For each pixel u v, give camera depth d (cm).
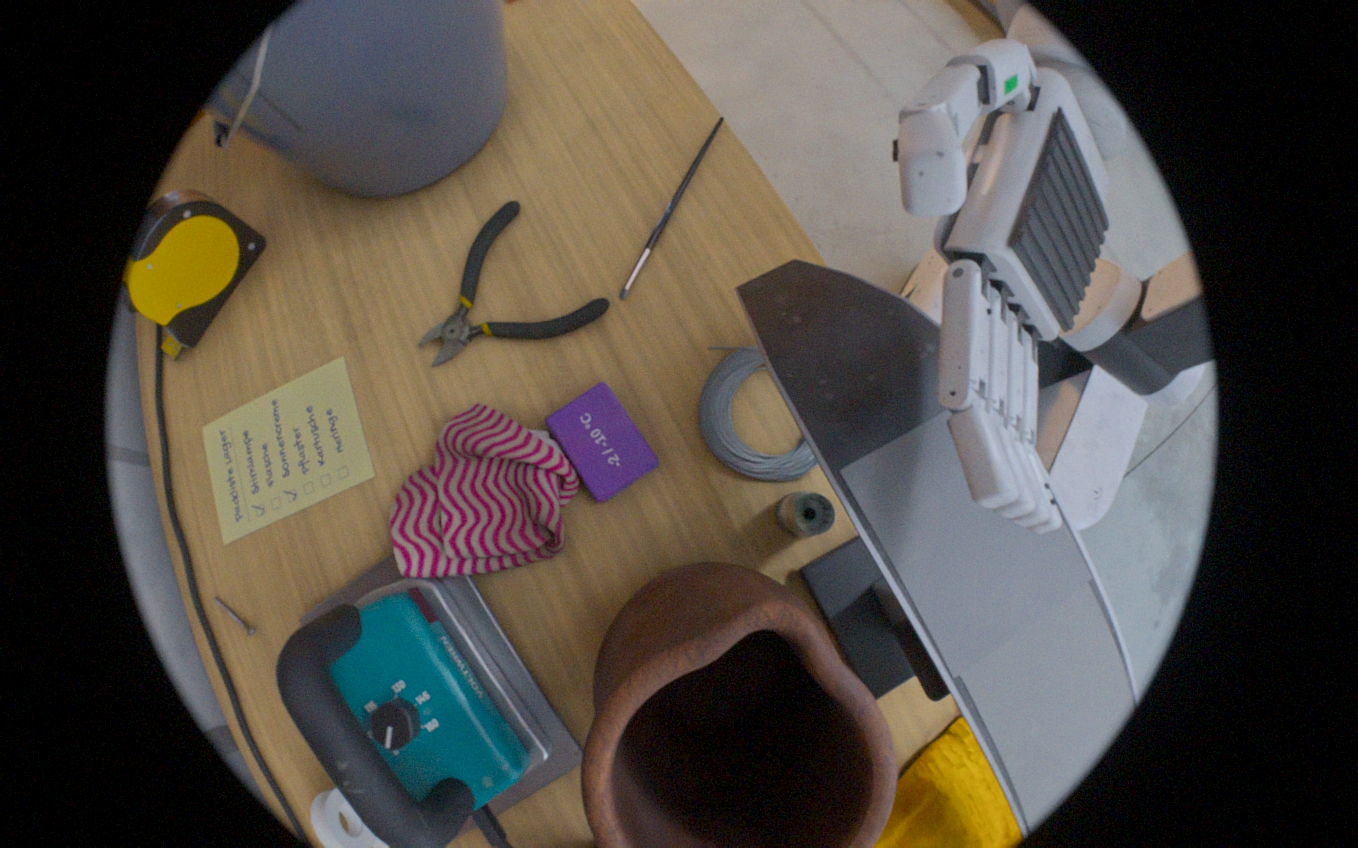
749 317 27.8
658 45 42.6
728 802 21.7
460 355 36.6
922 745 29.9
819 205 134.4
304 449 35.4
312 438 35.6
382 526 34.1
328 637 23.9
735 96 143.5
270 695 31.6
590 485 32.5
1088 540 112.9
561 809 29.8
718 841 18.0
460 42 29.0
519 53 43.0
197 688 31.7
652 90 41.4
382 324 37.4
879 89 143.2
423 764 25.5
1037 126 14.6
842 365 24.4
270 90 23.6
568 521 33.8
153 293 31.4
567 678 31.6
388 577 32.1
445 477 33.5
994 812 26.2
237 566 33.7
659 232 37.6
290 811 29.2
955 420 14.7
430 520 32.6
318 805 26.9
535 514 31.8
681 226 38.3
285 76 23.0
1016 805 18.9
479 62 32.1
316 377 36.6
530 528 32.7
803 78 144.6
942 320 16.0
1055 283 16.8
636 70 41.9
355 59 24.4
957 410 15.0
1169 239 130.6
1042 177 14.4
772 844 17.0
